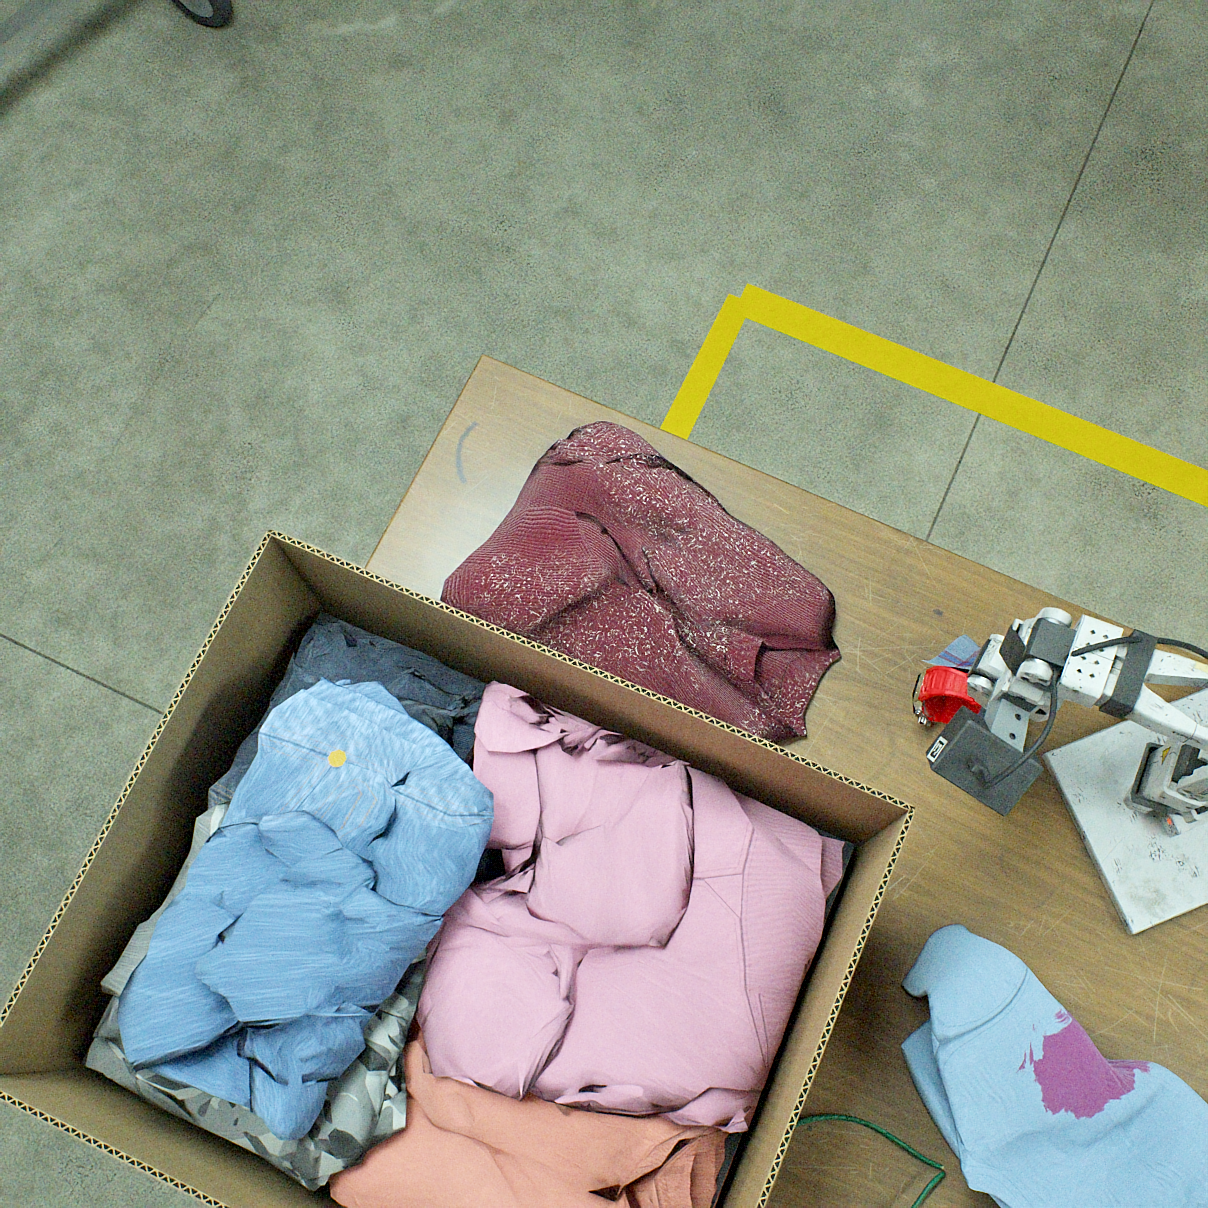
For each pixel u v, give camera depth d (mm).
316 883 857
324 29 2306
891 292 2148
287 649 1048
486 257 2170
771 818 977
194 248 2177
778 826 972
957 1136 1014
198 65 2285
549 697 1027
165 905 969
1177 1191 1005
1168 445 2067
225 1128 912
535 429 1247
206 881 895
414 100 2261
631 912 941
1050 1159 1027
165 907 966
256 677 1009
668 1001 919
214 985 822
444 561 1208
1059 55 2284
